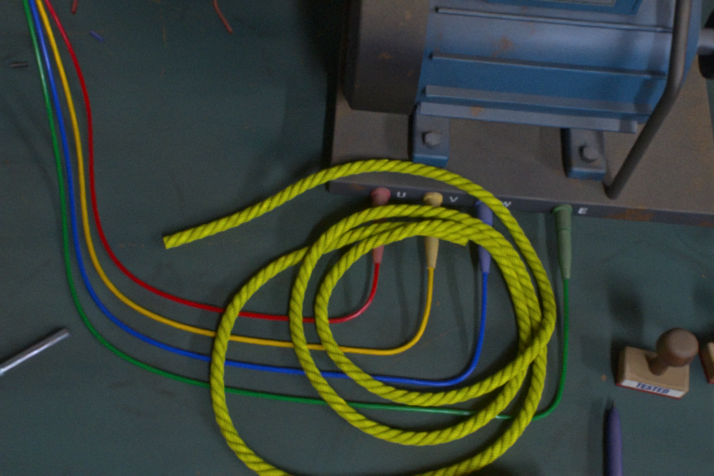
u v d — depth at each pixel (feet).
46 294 2.202
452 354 2.216
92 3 2.620
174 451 2.053
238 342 2.184
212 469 2.041
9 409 2.069
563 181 2.373
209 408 2.104
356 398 2.144
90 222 2.300
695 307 2.331
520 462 2.107
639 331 2.287
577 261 2.365
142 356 2.149
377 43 2.044
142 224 2.310
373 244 2.240
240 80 2.543
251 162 2.423
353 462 2.074
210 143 2.439
